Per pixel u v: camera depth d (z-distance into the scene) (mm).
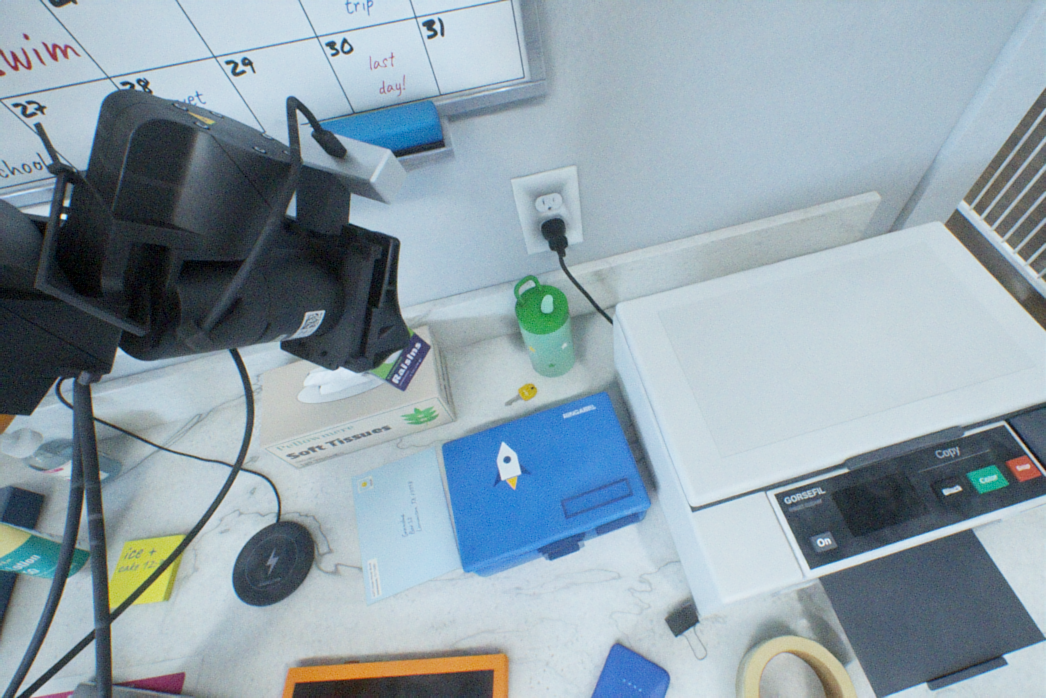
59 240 229
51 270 182
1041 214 2047
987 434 492
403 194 549
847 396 495
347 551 616
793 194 718
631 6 453
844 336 532
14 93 375
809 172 690
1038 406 503
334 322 328
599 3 444
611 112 535
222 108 420
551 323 619
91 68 375
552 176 575
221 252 231
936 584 506
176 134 203
